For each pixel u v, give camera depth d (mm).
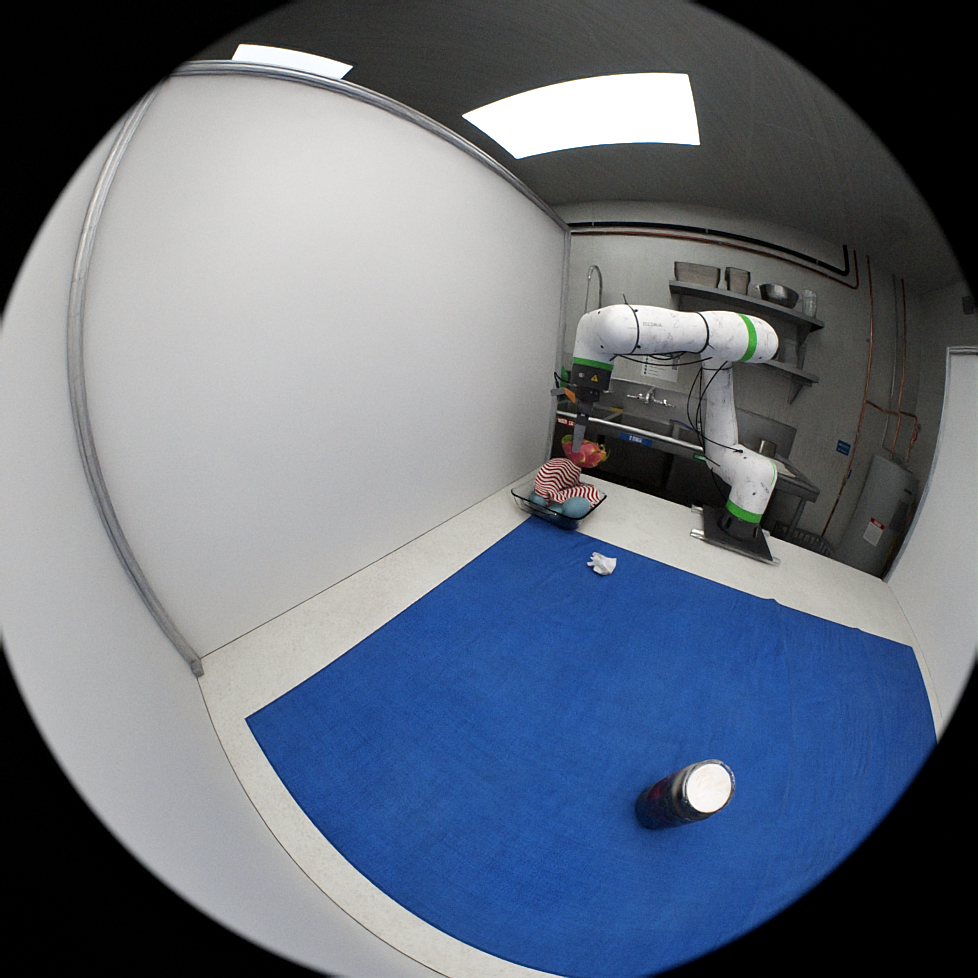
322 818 147
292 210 243
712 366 690
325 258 326
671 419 1831
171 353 196
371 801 189
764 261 1067
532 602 538
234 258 215
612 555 681
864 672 179
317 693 313
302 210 254
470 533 744
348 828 146
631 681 369
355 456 505
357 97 168
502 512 850
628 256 1675
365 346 450
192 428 253
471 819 187
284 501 406
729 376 677
